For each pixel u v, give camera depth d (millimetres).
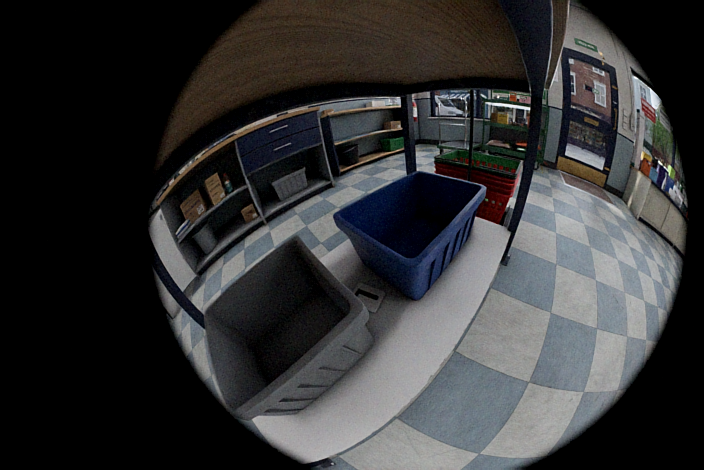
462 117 2608
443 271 493
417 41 172
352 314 198
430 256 302
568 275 566
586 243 703
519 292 565
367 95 461
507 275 646
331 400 173
